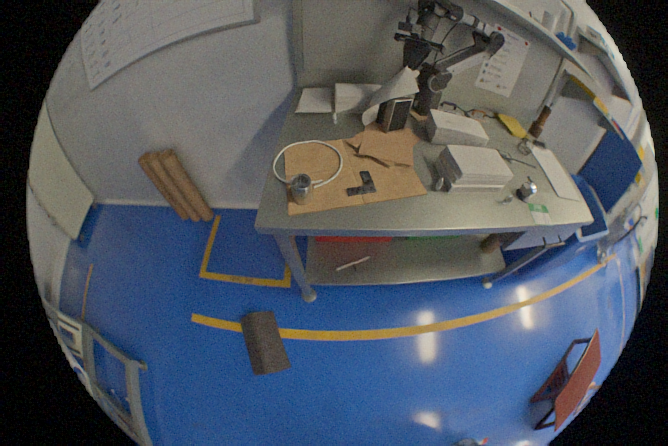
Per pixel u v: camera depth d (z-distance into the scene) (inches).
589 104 23.00
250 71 27.52
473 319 40.05
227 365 32.09
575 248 28.02
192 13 17.04
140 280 39.12
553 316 37.06
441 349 36.48
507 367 31.32
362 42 23.41
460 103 30.44
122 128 30.43
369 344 37.65
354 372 34.01
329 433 25.25
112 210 50.59
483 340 36.72
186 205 46.30
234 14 19.20
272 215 15.80
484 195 18.26
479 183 17.45
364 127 23.17
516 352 33.28
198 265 44.66
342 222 15.78
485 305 41.96
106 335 25.57
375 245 41.86
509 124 28.00
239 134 37.44
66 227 30.24
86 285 31.39
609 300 32.55
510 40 19.08
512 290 43.74
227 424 23.16
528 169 21.78
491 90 27.16
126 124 29.97
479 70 24.75
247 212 54.83
